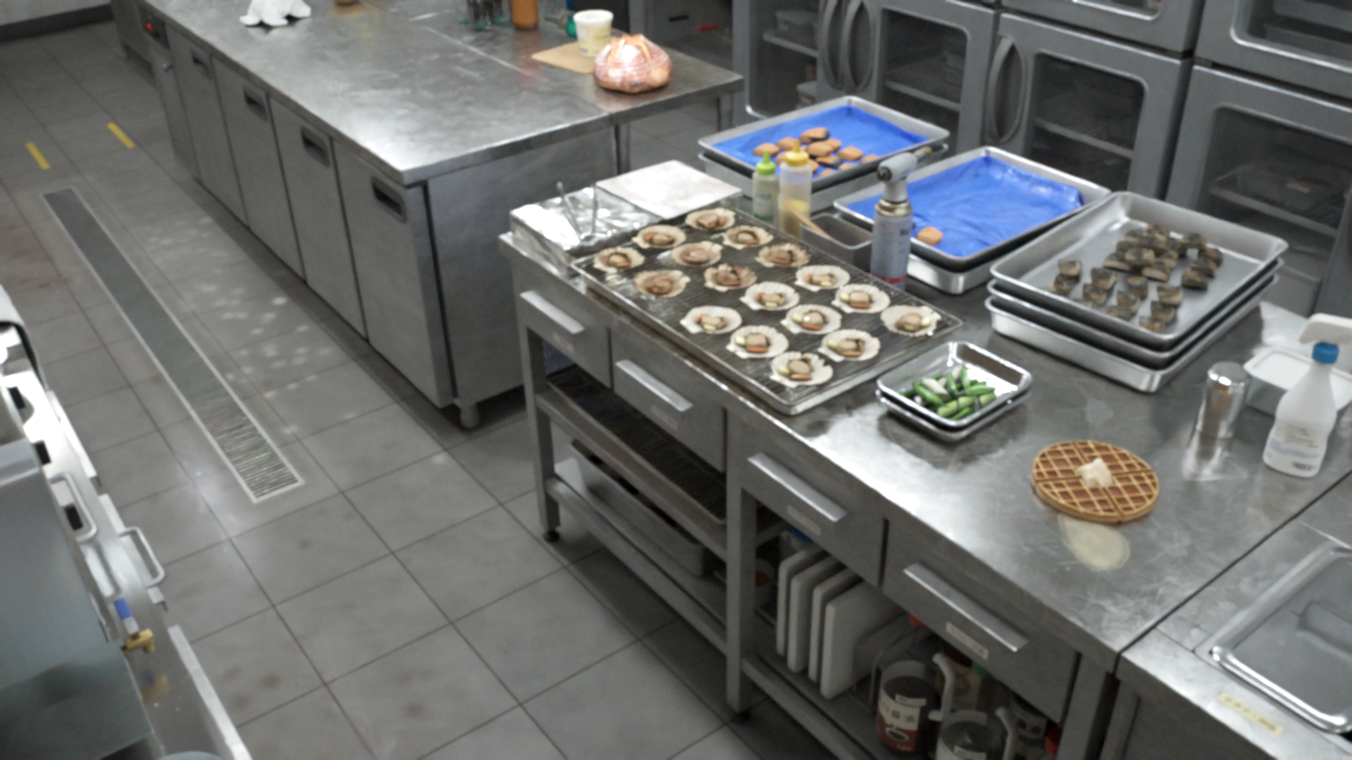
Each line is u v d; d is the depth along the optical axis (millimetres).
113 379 3496
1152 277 2046
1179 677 1355
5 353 1969
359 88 3254
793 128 2745
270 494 3000
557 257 2266
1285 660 1371
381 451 3151
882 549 1731
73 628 1184
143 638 1408
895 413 1817
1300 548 1540
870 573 1768
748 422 1884
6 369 2050
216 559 2788
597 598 2650
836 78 4180
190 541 2846
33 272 4129
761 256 2182
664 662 2479
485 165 2866
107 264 4165
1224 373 1722
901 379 1853
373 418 3286
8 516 1093
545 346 2642
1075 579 1503
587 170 3061
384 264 3080
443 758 2274
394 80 3305
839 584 2055
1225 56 2980
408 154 2816
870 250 2213
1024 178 2469
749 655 2235
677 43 5589
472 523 2885
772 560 2461
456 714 2368
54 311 3874
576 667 2472
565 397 2499
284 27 3820
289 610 2635
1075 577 1506
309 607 2642
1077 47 3333
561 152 2987
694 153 4913
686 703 2381
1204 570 1510
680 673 2451
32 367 2273
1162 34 3103
